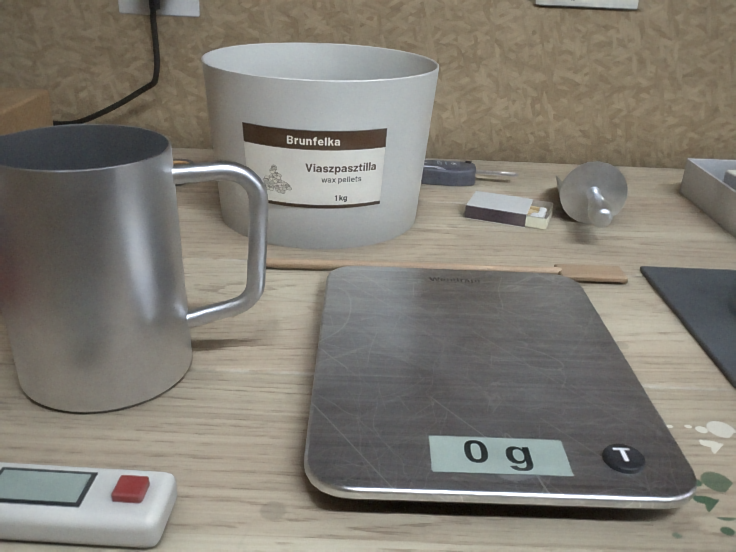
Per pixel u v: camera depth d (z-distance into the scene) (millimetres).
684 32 747
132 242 330
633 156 804
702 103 778
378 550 285
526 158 805
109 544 277
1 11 739
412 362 378
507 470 303
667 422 370
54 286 325
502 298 451
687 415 377
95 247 320
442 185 713
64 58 759
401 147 541
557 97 776
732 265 560
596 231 615
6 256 329
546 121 787
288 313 459
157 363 362
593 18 741
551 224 626
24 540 278
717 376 412
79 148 380
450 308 436
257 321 448
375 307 433
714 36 748
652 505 293
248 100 510
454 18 741
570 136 794
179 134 794
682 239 607
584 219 629
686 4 735
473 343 399
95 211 314
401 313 427
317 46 659
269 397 375
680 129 791
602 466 309
